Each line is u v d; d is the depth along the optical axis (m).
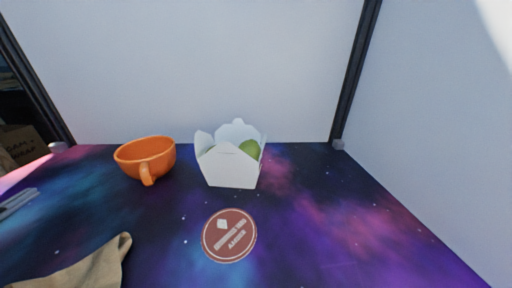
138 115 0.524
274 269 0.232
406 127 0.326
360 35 0.413
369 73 0.422
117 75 0.466
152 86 0.483
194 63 0.457
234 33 0.426
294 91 0.501
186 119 0.535
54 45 0.428
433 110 0.278
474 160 0.229
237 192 0.366
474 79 0.228
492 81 0.211
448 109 0.258
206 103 0.512
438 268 0.234
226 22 0.414
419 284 0.217
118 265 0.216
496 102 0.208
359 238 0.272
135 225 0.293
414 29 0.309
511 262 0.198
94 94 0.490
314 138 0.582
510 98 0.197
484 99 0.219
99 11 0.397
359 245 0.262
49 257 0.245
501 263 0.205
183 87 0.487
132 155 0.421
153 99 0.501
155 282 0.218
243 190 0.371
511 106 0.196
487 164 0.217
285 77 0.481
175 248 0.257
